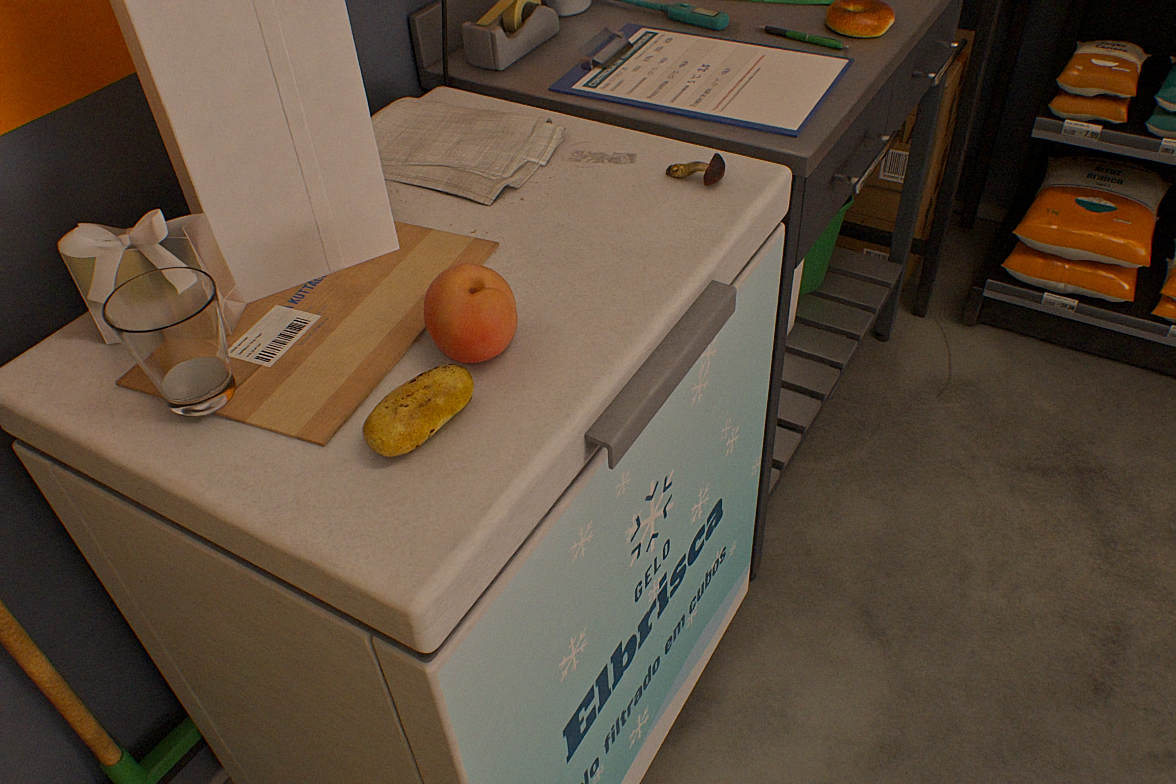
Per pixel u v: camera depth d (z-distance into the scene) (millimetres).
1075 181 2004
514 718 842
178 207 1036
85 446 763
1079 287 1950
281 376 800
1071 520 1737
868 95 1208
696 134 1128
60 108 888
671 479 1018
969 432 1913
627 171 1040
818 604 1624
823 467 1858
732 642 1576
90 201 944
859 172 1383
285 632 788
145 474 734
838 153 1248
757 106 1155
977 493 1793
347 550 664
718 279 934
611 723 1114
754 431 1265
